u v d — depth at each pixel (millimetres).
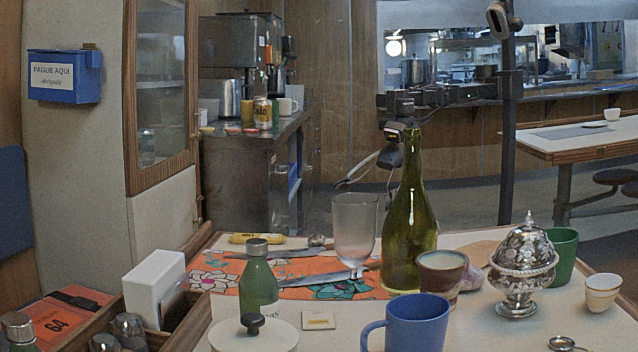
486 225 2830
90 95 1049
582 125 2274
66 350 357
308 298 667
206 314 561
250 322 390
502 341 464
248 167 1605
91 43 1062
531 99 3673
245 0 4022
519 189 3614
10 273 935
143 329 454
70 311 792
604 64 5905
